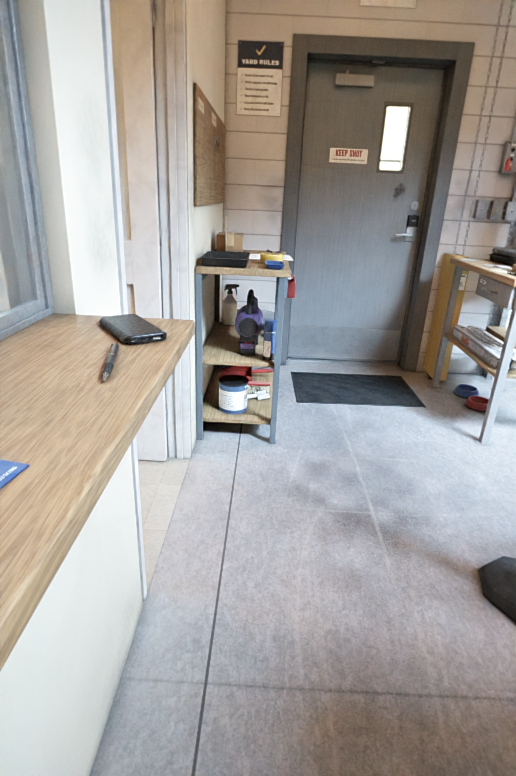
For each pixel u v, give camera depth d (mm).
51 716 800
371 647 1343
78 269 824
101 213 921
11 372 550
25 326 725
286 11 2740
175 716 1140
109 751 1060
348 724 1139
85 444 402
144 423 2140
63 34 715
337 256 3426
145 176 1738
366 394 3102
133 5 1534
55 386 517
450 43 2766
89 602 964
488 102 2888
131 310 1949
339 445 2451
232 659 1289
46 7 658
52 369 565
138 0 1529
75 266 811
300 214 3322
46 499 329
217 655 1299
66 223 765
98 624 1028
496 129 2944
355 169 3198
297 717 1150
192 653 1301
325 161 3185
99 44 860
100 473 372
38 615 735
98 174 893
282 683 1231
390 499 2023
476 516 1936
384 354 3706
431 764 1063
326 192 3260
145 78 1616
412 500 2023
